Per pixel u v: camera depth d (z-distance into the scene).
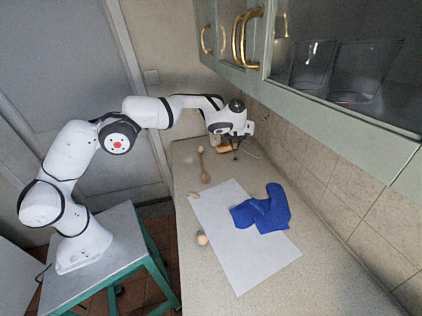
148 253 0.767
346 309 0.504
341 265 0.592
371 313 0.494
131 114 0.564
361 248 0.579
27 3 1.054
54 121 1.437
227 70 0.605
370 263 0.560
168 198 2.152
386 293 0.526
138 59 1.085
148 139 1.691
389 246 0.492
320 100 0.245
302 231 0.699
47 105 1.365
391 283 0.509
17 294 1.265
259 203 0.816
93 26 1.171
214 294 0.556
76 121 0.542
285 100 0.317
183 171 1.076
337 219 0.652
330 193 0.660
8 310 1.184
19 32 1.116
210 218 0.785
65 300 0.653
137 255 0.760
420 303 0.445
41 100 1.339
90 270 0.728
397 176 0.171
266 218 0.750
